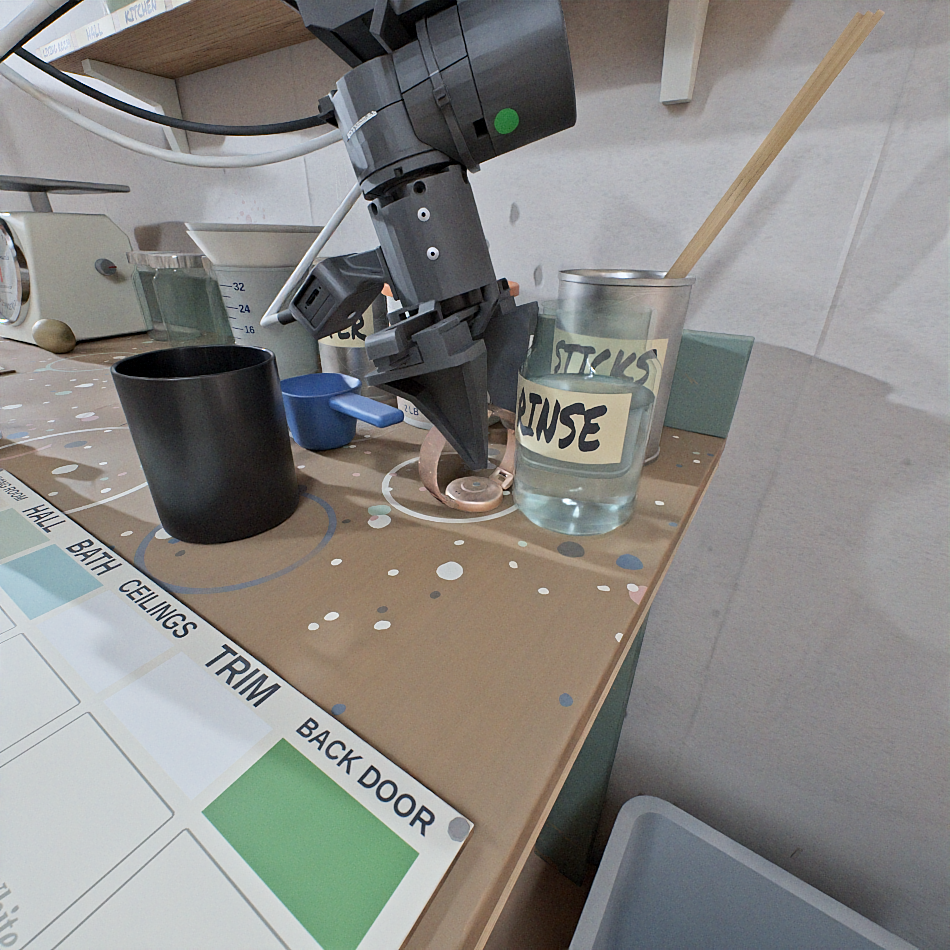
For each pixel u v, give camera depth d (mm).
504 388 328
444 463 381
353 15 198
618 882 430
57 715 173
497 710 184
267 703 179
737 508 473
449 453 398
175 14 485
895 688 452
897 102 318
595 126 421
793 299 387
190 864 133
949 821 469
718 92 366
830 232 360
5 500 309
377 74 213
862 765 498
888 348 366
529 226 486
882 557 419
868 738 484
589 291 328
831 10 319
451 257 244
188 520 268
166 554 268
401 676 197
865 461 400
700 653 557
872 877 539
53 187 686
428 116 217
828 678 484
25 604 224
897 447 385
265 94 614
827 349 387
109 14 531
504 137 228
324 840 139
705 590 524
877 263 352
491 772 162
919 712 448
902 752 470
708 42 359
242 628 219
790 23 332
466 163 237
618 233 442
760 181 372
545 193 465
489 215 505
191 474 255
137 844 137
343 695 188
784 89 346
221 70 641
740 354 404
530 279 506
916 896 518
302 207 650
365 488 341
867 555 425
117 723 171
